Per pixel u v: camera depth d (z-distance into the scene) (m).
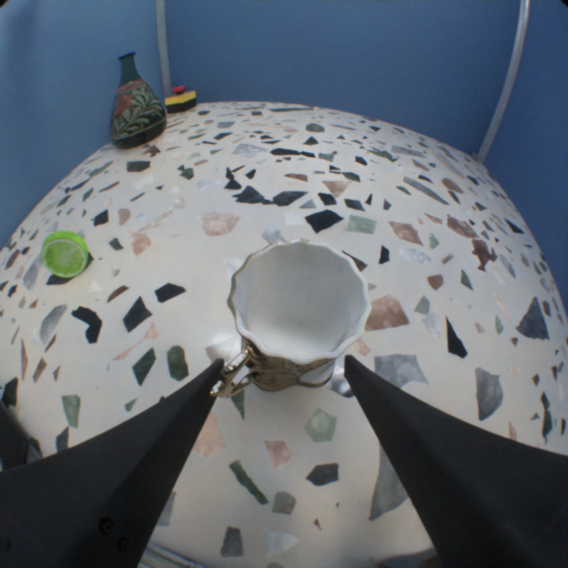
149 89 0.301
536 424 0.109
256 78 0.483
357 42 0.338
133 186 0.276
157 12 0.254
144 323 0.166
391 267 0.207
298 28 0.335
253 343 0.085
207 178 0.280
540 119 0.182
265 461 0.119
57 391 0.121
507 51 0.152
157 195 0.260
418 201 0.278
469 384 0.144
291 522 0.095
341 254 0.109
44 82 0.142
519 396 0.131
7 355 0.123
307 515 0.098
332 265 0.115
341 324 0.125
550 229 0.231
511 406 0.127
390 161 0.344
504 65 0.196
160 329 0.164
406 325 0.175
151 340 0.158
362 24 0.287
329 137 0.381
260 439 0.127
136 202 0.253
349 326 0.105
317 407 0.140
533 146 0.237
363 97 0.470
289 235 0.223
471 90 0.321
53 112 0.214
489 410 0.129
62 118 0.246
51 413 0.109
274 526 0.093
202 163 0.305
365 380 0.080
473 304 0.188
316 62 0.415
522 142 0.272
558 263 0.212
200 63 0.445
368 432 0.130
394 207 0.262
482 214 0.289
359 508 0.099
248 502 0.102
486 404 0.132
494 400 0.133
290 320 0.160
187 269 0.196
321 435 0.129
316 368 0.103
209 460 0.116
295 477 0.113
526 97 0.196
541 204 0.251
